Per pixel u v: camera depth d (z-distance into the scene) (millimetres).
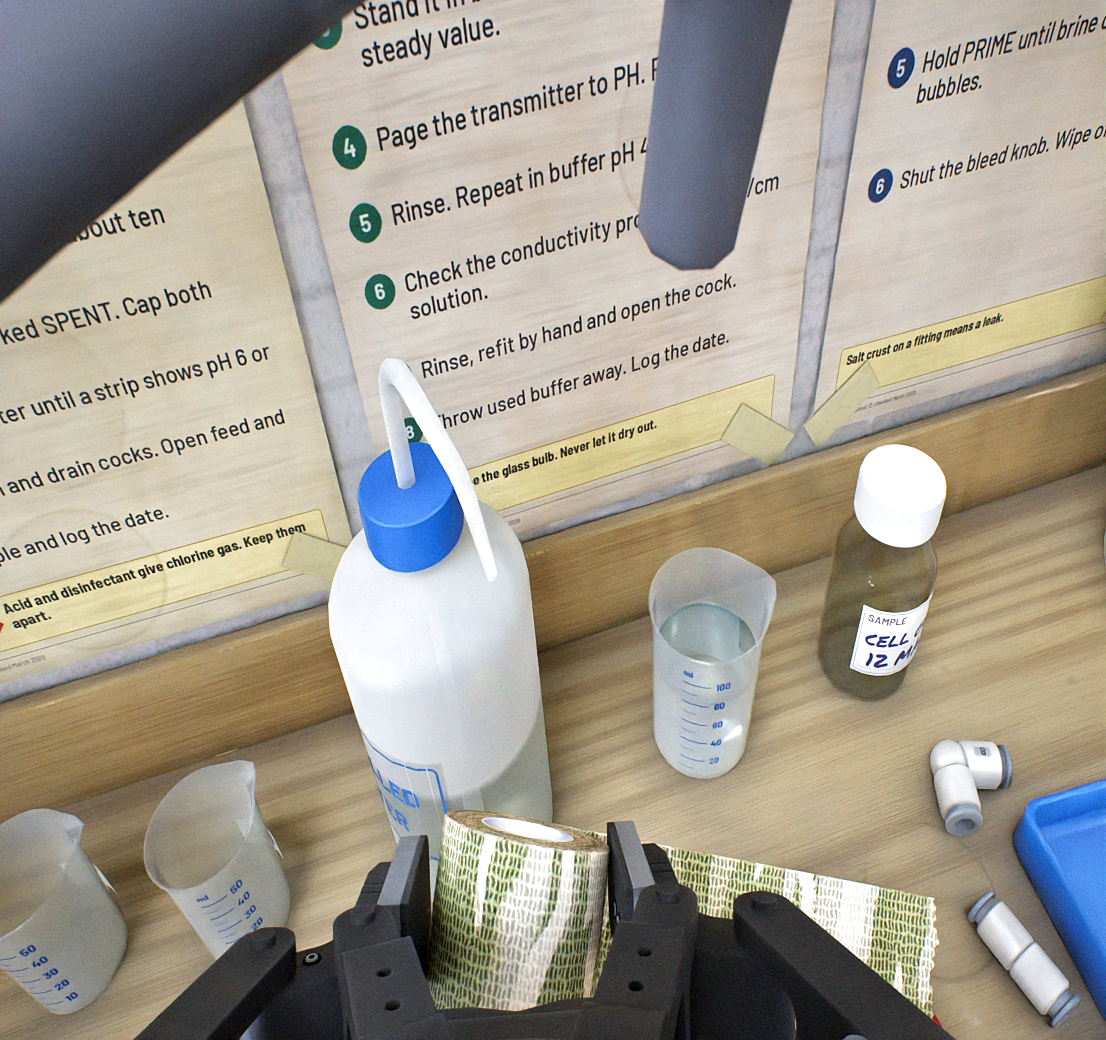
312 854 372
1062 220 383
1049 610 420
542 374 350
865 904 218
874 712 392
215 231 282
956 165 351
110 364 297
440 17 266
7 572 331
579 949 176
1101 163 372
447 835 184
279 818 385
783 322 371
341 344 320
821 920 216
